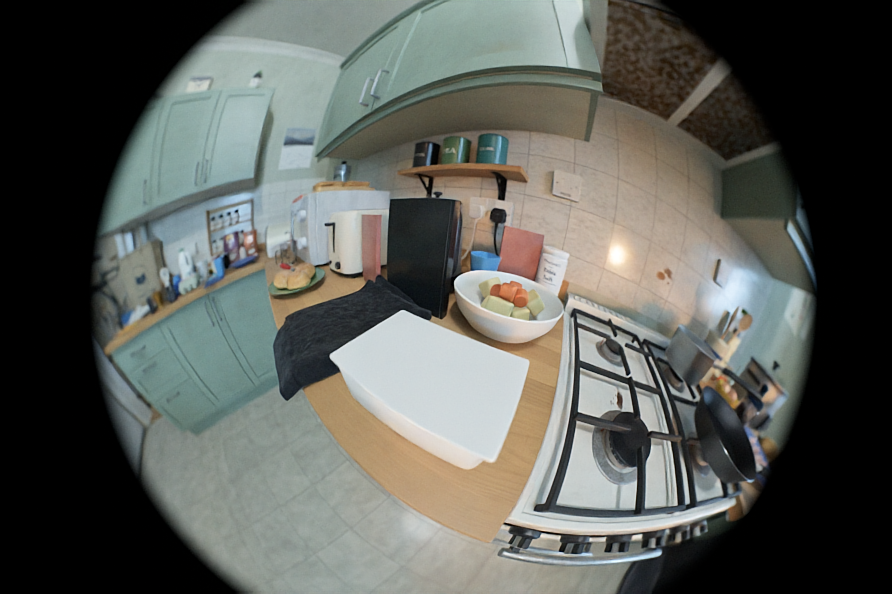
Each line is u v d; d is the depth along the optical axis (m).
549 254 0.388
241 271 0.441
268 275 0.424
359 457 0.108
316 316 0.264
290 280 0.321
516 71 0.118
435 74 0.169
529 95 0.186
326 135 0.450
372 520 0.297
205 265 0.269
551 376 0.233
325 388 0.167
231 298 0.420
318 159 0.557
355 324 0.267
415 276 0.337
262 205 0.670
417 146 0.481
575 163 0.343
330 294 0.372
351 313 0.292
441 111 0.331
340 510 0.285
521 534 0.060
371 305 0.325
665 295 0.286
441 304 0.331
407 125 0.424
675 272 0.241
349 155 0.668
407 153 0.623
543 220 0.477
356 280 0.459
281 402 0.702
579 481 0.089
